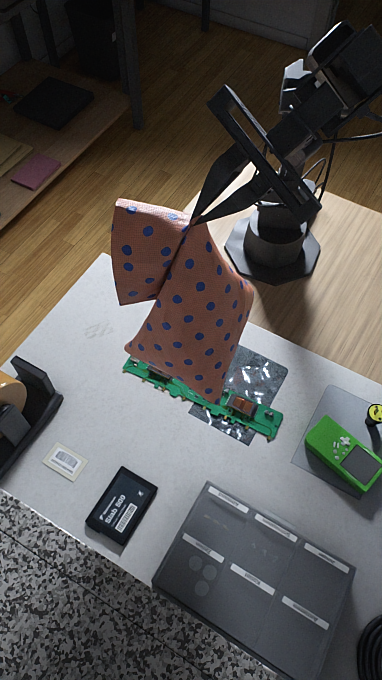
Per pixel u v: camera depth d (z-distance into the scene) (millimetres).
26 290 1974
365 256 1126
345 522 764
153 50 2852
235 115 2558
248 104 2606
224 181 490
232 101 480
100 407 858
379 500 781
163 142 2445
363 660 671
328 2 2619
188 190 2275
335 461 792
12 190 2064
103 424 842
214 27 2980
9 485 788
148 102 2607
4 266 2036
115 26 2264
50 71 2496
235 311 639
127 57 2195
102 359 907
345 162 2380
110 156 2389
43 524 616
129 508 764
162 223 535
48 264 2043
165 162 2371
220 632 688
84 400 864
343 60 436
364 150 2425
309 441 809
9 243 2100
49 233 2131
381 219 1185
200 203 512
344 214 1193
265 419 846
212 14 2986
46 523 616
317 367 902
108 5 2623
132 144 2435
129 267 557
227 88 466
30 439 817
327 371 898
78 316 955
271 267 1095
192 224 519
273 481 795
